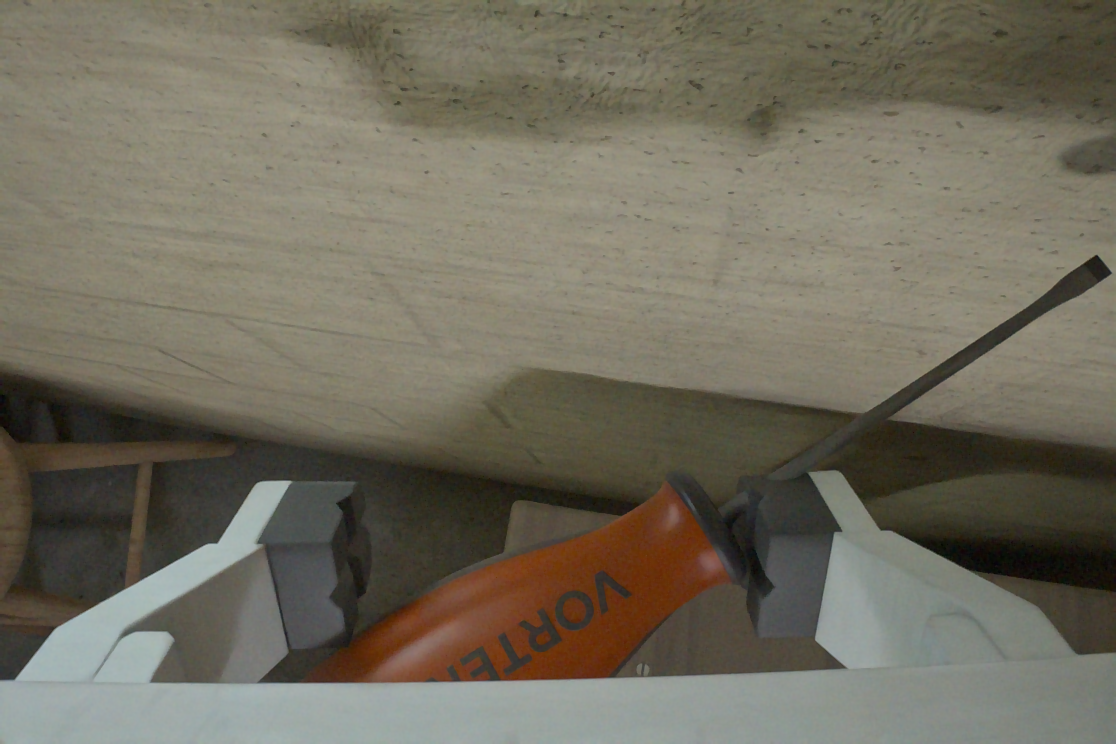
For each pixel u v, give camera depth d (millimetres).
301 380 570
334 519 99
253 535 95
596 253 232
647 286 252
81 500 1286
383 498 1254
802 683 62
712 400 402
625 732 57
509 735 57
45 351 666
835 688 62
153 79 172
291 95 170
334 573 96
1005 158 147
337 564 97
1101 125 132
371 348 418
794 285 230
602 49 137
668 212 197
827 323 257
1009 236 177
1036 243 178
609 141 167
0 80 183
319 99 170
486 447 798
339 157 197
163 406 990
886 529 968
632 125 160
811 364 308
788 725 57
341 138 186
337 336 403
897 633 90
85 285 386
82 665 72
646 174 179
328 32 145
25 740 55
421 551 1228
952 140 145
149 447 1098
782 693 61
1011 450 401
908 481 559
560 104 156
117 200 254
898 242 190
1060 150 141
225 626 89
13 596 863
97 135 206
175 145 205
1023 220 169
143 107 186
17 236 318
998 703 59
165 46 157
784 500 103
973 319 231
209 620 87
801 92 139
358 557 108
